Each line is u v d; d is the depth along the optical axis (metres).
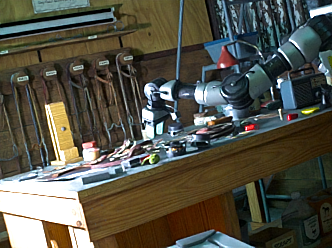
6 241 4.125
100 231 2.108
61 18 4.332
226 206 2.459
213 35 5.296
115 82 4.674
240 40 3.657
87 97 4.533
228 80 1.979
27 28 4.198
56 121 2.945
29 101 4.230
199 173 2.360
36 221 2.527
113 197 2.144
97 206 2.107
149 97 2.142
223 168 2.428
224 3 3.939
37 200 2.409
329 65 2.073
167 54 4.954
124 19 4.750
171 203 2.280
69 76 4.377
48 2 4.382
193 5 5.136
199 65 5.136
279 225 3.447
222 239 1.454
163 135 3.338
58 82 4.384
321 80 3.221
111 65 4.636
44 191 2.285
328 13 2.017
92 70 4.543
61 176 2.527
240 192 4.828
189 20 5.104
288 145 2.637
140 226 2.768
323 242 2.975
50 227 2.525
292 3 4.510
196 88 2.033
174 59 4.994
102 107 4.501
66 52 4.457
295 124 2.640
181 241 1.478
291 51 1.930
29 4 4.314
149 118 2.157
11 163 4.178
